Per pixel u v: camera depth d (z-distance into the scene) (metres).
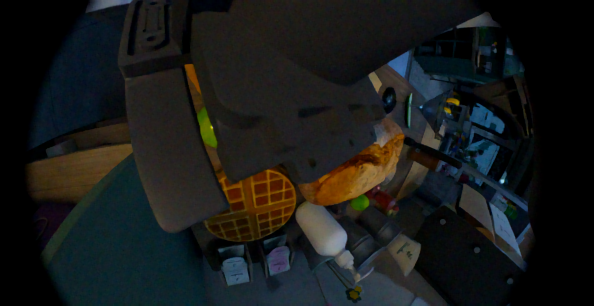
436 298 0.267
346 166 0.194
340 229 0.254
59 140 0.192
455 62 0.841
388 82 0.265
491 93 0.078
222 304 0.297
